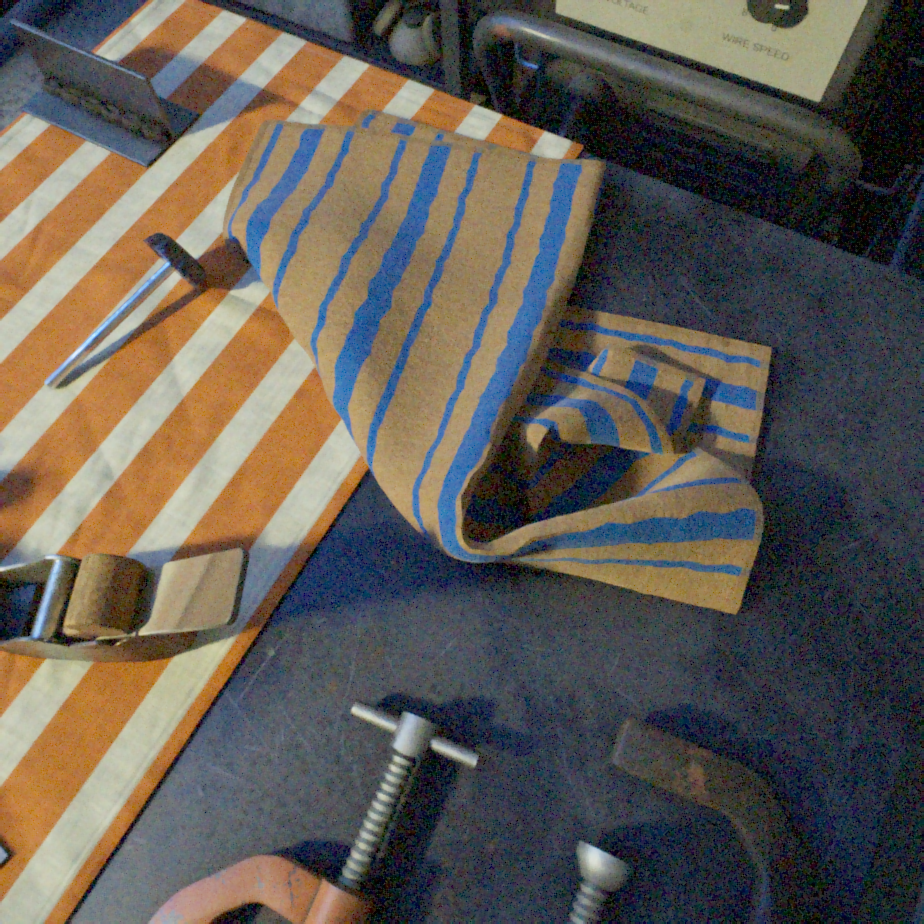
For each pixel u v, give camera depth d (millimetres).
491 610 337
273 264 392
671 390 372
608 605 338
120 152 451
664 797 305
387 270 389
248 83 478
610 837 299
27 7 513
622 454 361
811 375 388
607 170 435
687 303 407
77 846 297
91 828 299
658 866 294
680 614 336
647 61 574
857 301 407
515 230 418
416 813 303
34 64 489
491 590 341
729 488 323
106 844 297
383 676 325
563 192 425
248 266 417
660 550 317
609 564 325
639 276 415
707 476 329
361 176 434
